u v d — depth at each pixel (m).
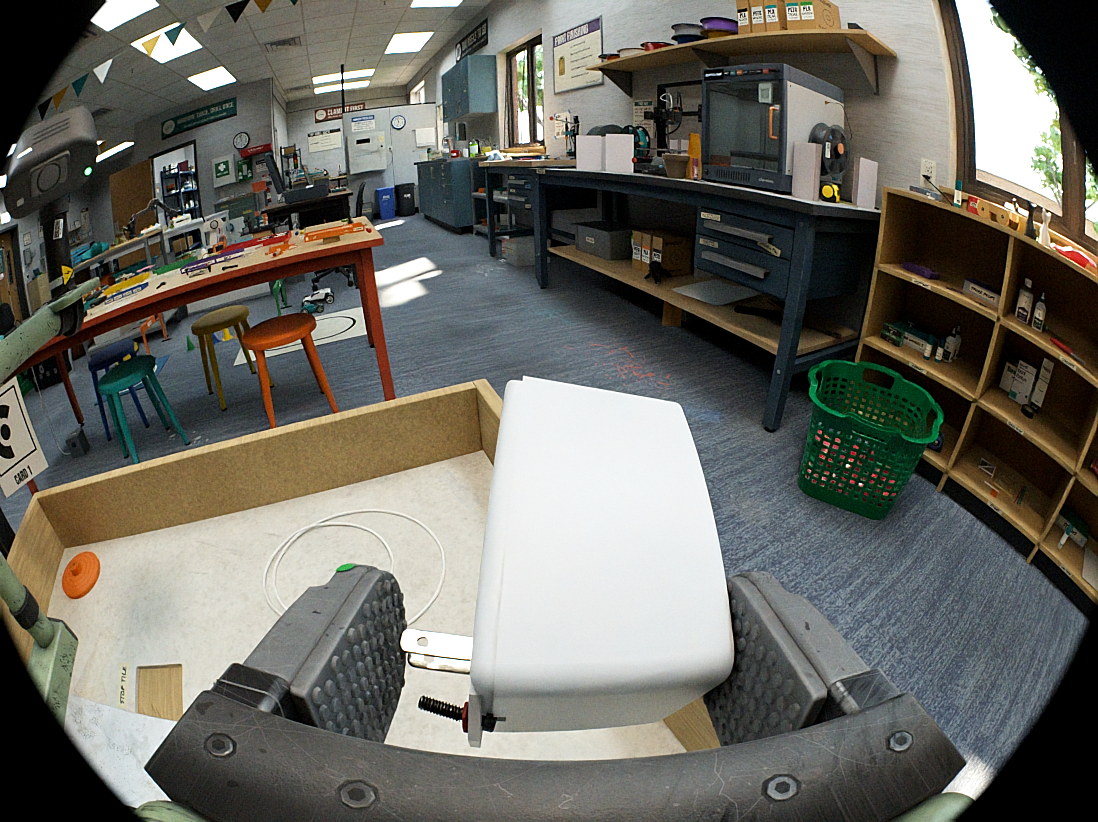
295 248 1.402
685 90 2.214
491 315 2.653
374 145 6.693
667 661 0.079
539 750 0.278
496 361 2.104
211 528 0.468
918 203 1.257
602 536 0.097
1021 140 0.747
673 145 2.307
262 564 0.429
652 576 0.091
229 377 2.062
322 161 9.018
